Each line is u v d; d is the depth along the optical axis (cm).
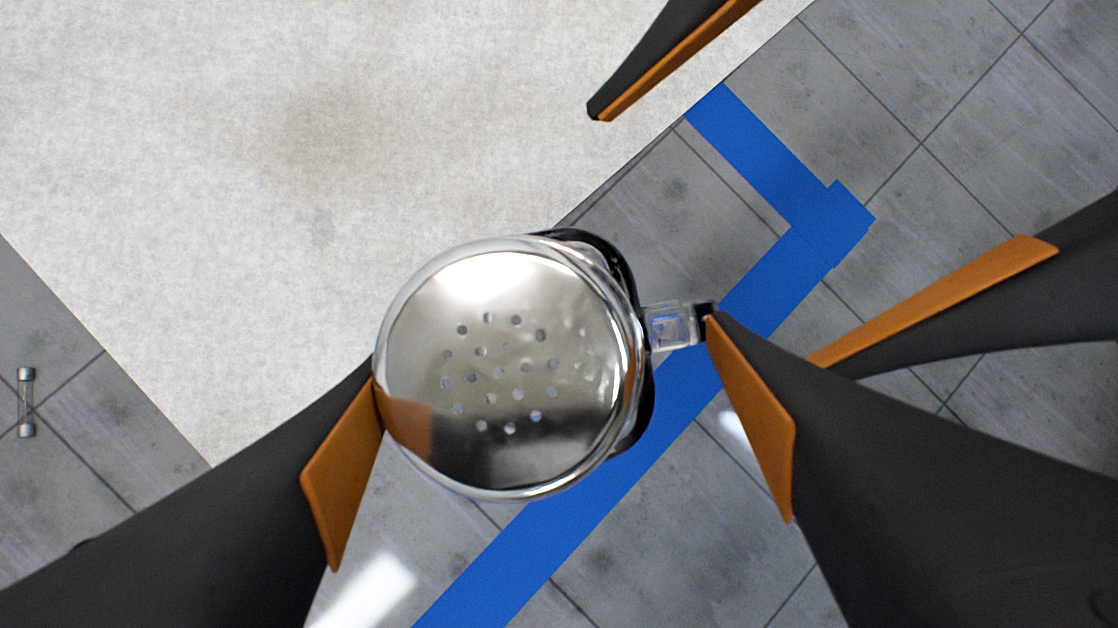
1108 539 5.7
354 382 11.8
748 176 36.8
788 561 34.0
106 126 31.7
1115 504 6.2
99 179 31.3
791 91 38.0
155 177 31.7
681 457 33.9
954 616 5.5
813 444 8.3
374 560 31.0
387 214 33.2
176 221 31.6
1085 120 40.8
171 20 32.9
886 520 6.6
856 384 9.4
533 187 34.5
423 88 34.4
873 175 38.0
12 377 29.8
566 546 32.4
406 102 34.2
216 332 31.1
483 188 34.1
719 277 35.7
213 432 30.5
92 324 30.4
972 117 39.6
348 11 34.4
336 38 34.1
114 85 32.1
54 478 29.5
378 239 32.9
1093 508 6.2
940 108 39.4
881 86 39.0
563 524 32.5
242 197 32.2
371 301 32.4
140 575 6.8
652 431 33.9
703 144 36.7
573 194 34.8
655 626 32.5
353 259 32.6
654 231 35.5
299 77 33.5
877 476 7.2
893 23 39.7
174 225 31.5
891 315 12.1
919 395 36.4
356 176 33.2
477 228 33.7
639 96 12.7
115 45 32.4
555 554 32.2
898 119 38.8
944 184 38.6
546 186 34.6
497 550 31.9
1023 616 5.2
